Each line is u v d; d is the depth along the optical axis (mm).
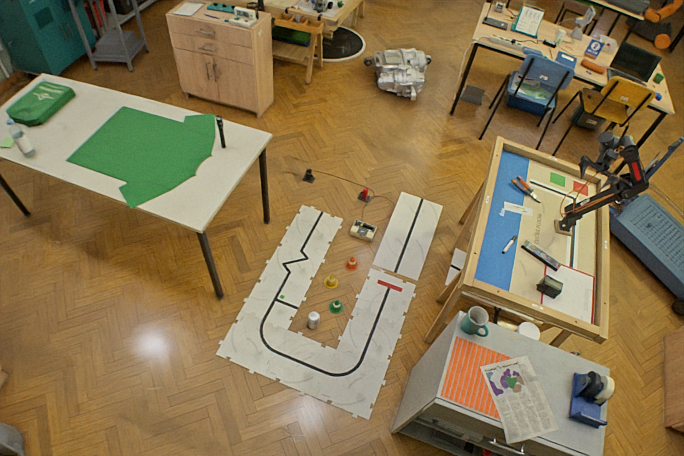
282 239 2645
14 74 3460
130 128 2102
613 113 2864
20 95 2272
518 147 2154
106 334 2271
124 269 2495
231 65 2901
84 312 2335
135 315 2339
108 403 2074
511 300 1653
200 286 2453
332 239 2659
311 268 2540
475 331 1512
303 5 2941
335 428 2062
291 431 2047
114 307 2360
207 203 1851
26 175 2889
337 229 2702
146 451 1963
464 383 1443
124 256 2543
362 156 3076
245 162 1993
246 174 2935
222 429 2038
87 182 1902
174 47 2955
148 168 1950
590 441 1340
